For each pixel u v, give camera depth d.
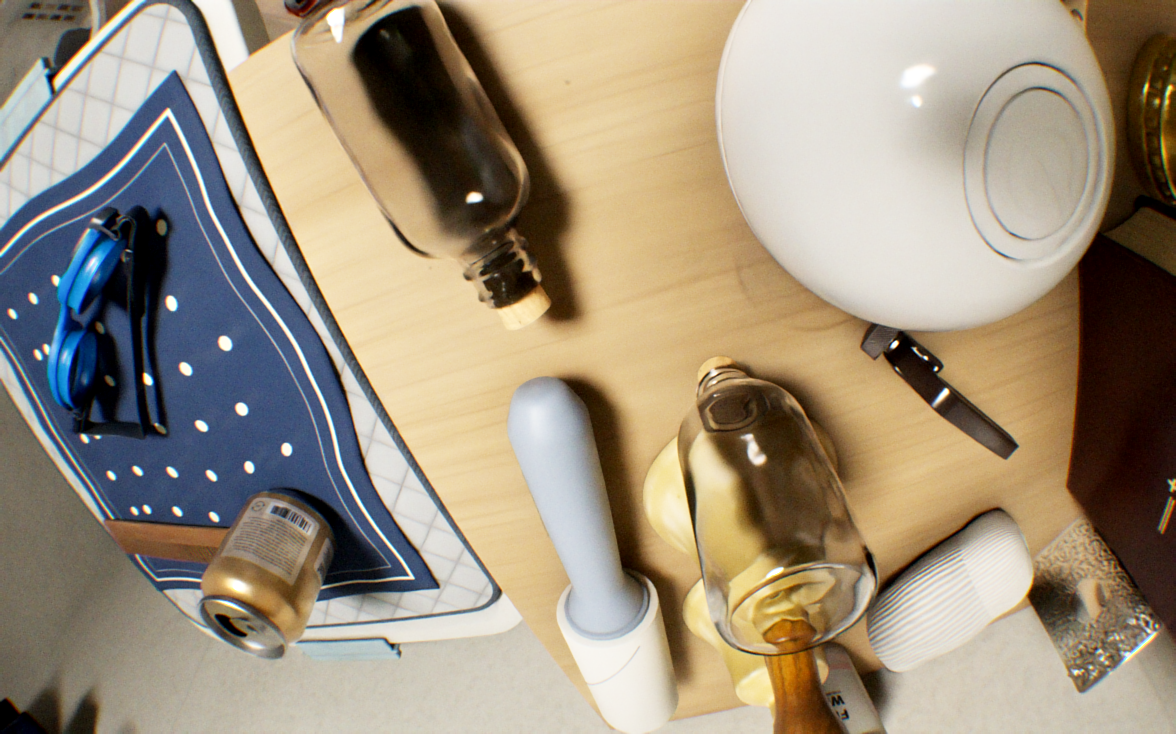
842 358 0.192
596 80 0.145
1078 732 0.212
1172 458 0.133
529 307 0.152
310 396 0.268
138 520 0.330
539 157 0.156
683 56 0.141
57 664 0.532
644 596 0.223
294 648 0.506
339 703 0.432
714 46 0.139
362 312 0.181
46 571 0.623
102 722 0.426
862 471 0.220
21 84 0.164
